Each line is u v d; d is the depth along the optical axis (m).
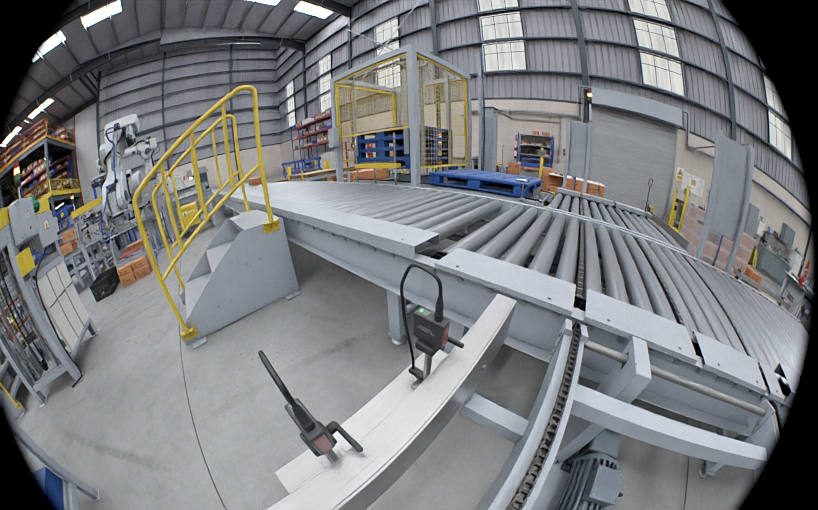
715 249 1.156
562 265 0.812
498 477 0.280
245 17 6.865
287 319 1.499
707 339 0.263
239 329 1.383
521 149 6.721
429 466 0.679
